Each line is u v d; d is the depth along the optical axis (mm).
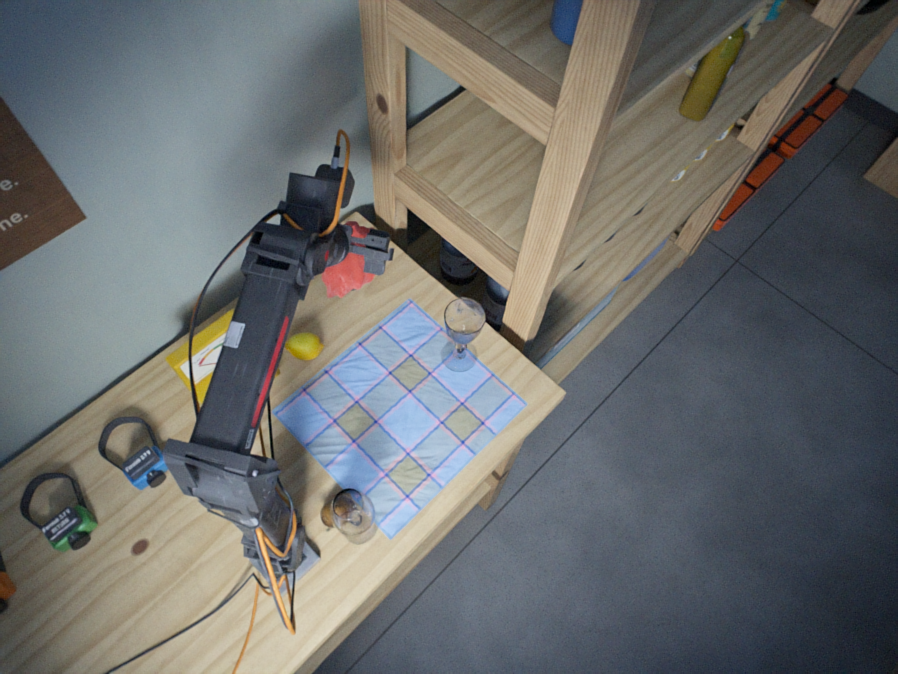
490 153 1265
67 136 803
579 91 760
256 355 655
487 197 1212
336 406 1152
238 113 980
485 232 1173
